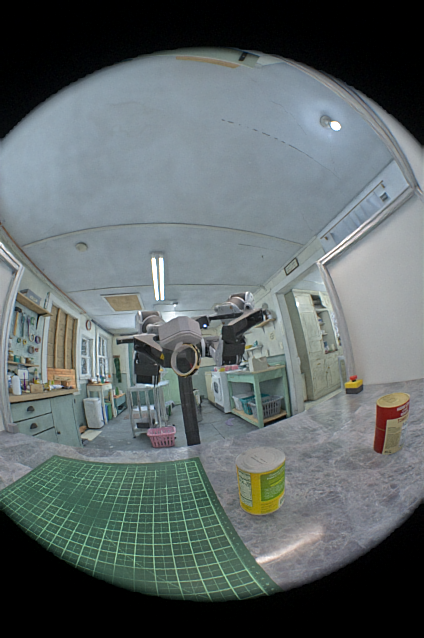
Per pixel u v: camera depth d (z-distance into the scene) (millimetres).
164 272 2064
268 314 2698
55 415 970
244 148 681
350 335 669
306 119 342
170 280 2367
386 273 429
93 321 3223
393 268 387
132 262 1794
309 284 3012
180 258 1898
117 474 245
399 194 200
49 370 1573
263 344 3002
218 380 3317
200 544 79
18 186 330
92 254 1467
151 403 4556
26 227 726
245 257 2027
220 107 370
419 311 285
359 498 72
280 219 1381
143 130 467
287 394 2255
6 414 234
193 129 527
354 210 983
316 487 149
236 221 1411
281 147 633
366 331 571
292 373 2208
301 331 3031
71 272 1628
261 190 1051
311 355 2874
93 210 961
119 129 402
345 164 598
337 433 297
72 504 97
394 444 113
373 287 512
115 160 620
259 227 1502
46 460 192
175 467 304
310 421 437
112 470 257
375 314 517
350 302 658
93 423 2232
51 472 157
